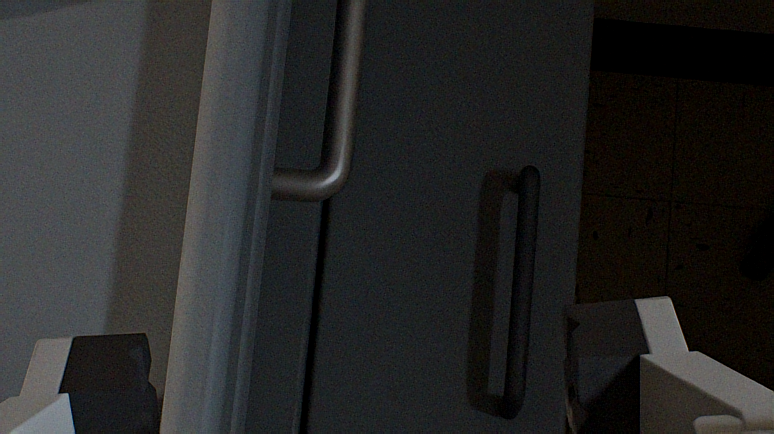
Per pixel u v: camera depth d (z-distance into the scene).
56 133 0.475
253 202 0.461
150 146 0.474
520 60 0.723
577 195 0.710
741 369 1.513
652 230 1.540
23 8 0.483
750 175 1.553
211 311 0.432
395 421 0.688
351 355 0.694
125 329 0.463
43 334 0.462
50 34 0.481
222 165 0.440
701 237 1.539
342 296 0.699
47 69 0.479
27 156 0.473
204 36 0.482
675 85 1.571
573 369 0.230
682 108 1.566
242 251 0.443
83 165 0.473
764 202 1.547
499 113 0.718
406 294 0.700
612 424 0.230
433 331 0.697
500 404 0.682
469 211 0.708
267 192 0.489
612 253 1.535
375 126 0.716
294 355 0.692
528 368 0.694
